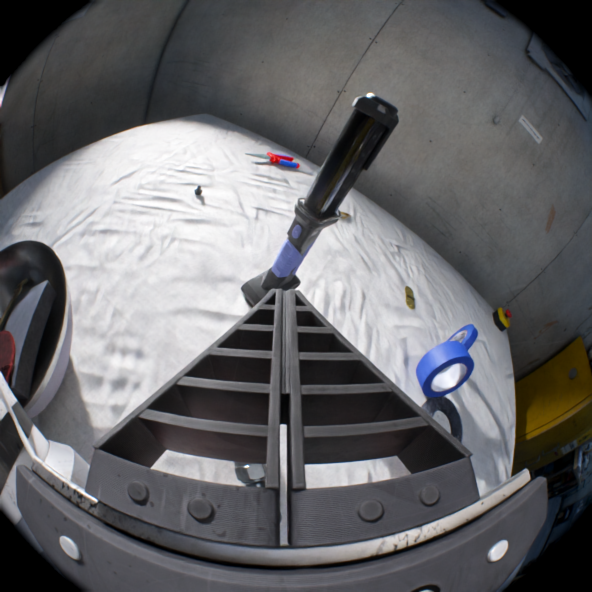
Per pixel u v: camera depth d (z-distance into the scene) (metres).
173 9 0.461
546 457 0.734
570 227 0.538
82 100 0.610
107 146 0.525
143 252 0.388
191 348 0.335
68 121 0.633
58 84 0.348
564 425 0.553
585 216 0.436
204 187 0.555
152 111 1.125
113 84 0.715
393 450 0.055
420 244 0.856
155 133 0.653
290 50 0.686
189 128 0.749
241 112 0.984
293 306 0.087
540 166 0.510
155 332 0.324
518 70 0.264
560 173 0.448
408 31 0.431
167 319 0.344
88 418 0.213
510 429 0.501
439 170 0.804
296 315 0.082
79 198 0.384
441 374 0.457
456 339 0.518
